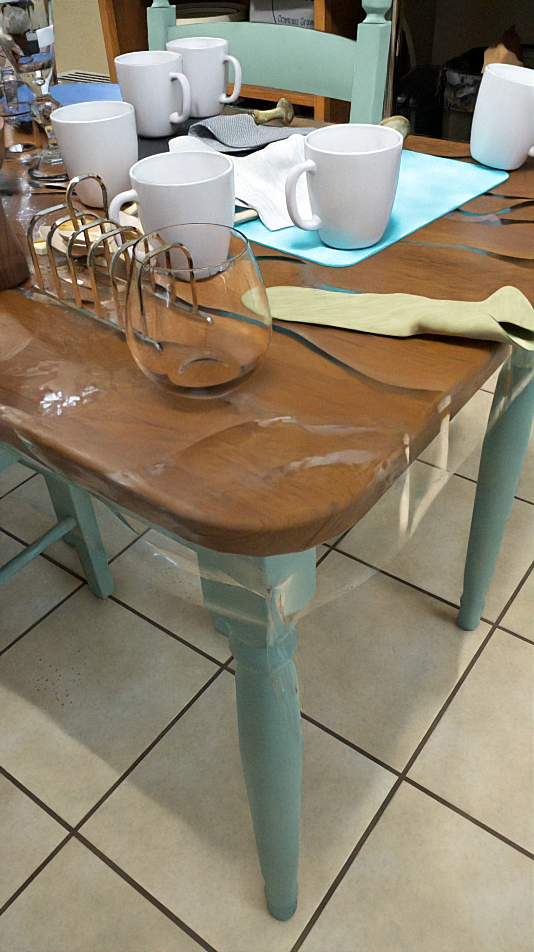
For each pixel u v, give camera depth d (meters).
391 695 1.172
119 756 1.110
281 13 1.935
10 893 0.967
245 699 0.610
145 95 0.906
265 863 0.814
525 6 1.896
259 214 0.718
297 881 0.965
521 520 1.465
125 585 1.373
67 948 0.915
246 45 1.131
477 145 0.802
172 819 1.034
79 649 1.265
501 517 1.077
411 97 1.781
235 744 1.118
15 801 1.062
